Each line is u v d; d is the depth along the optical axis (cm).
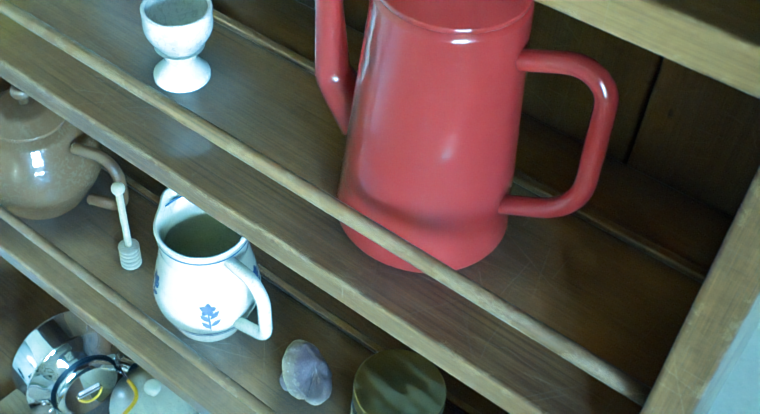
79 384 119.4
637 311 57.6
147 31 67.9
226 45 75.1
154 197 101.4
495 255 60.6
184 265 81.0
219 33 76.1
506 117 53.1
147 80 72.1
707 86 59.0
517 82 52.2
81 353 119.3
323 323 91.1
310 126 68.7
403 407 74.1
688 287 58.9
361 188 57.8
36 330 120.3
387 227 57.7
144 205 101.5
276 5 78.7
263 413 78.5
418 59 49.8
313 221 62.5
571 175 65.4
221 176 65.3
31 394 118.9
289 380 82.3
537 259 60.4
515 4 49.1
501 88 51.3
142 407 120.2
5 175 93.6
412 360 77.1
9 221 92.8
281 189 64.4
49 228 99.2
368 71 53.2
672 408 44.4
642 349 55.8
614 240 61.5
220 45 75.1
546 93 67.6
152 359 88.3
